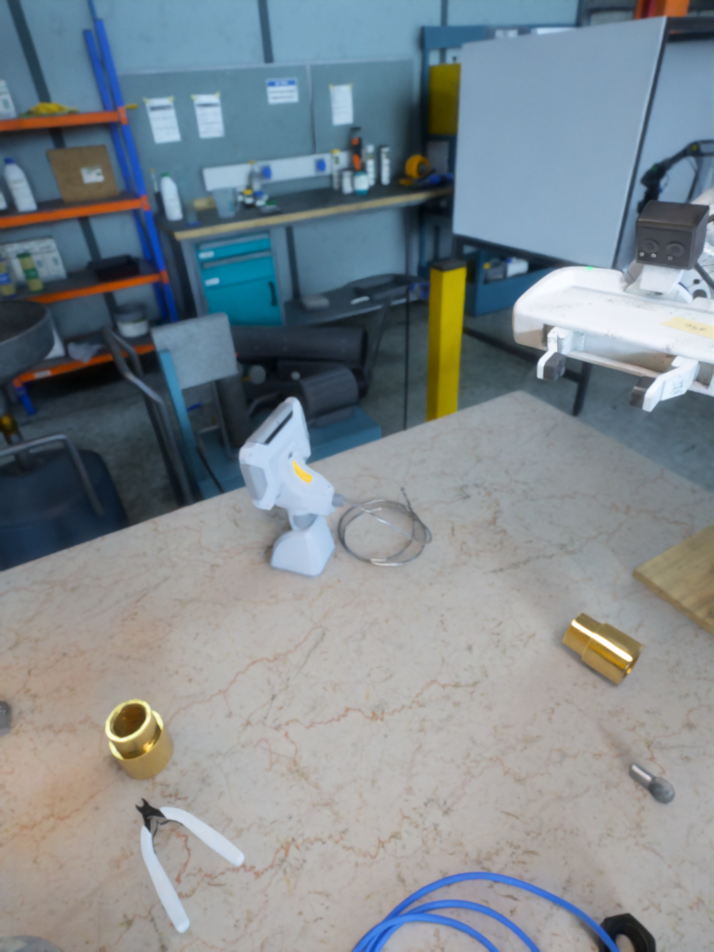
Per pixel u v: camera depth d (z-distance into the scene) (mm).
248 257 3077
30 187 2995
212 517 991
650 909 492
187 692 702
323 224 3926
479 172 2742
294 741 641
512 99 2430
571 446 1110
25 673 739
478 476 1045
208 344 1481
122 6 2803
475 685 686
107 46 2503
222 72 3129
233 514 994
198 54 3063
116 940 496
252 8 3077
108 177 2937
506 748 619
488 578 831
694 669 686
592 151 2199
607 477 1019
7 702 704
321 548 851
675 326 398
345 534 932
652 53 1886
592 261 2375
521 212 2608
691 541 847
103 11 2777
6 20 2621
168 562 901
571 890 507
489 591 810
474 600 798
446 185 3558
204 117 3198
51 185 3037
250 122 3330
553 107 2275
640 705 651
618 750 610
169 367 1430
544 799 573
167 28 2937
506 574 836
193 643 764
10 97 2769
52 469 1558
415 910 497
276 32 3192
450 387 1906
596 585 807
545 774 594
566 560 852
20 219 2674
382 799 583
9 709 696
